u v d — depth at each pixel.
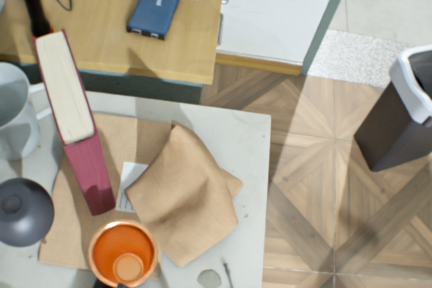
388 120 1.435
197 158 0.633
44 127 0.720
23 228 0.493
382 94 1.426
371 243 1.538
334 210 1.575
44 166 0.694
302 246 1.513
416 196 1.626
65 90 0.495
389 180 1.641
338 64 1.830
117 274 0.634
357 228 1.556
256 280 0.656
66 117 0.482
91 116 0.481
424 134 1.414
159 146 0.721
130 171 0.700
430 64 1.257
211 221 0.629
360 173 1.641
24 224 0.492
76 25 0.807
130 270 0.638
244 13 1.526
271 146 1.651
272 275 1.465
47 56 0.510
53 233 0.650
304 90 1.761
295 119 1.705
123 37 0.804
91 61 0.778
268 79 1.765
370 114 1.534
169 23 0.811
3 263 0.629
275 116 1.702
